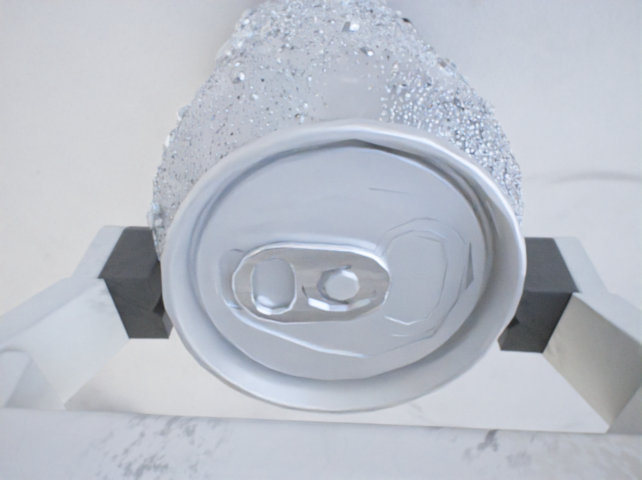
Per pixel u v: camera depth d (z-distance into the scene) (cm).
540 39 17.0
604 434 5.7
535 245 9.3
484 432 5.7
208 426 5.7
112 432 5.7
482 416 28.1
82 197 20.0
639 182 20.1
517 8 16.5
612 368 8.1
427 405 27.5
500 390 26.9
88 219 20.5
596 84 17.9
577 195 20.4
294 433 5.7
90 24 16.5
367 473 5.2
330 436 5.6
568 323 8.7
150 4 16.2
